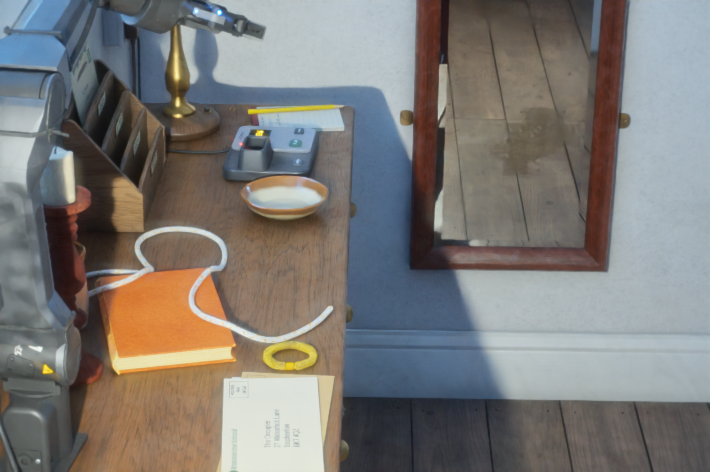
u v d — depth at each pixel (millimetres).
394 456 3357
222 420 1925
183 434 1897
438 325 3518
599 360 3524
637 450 3386
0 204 1682
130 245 2350
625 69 3280
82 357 2016
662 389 3551
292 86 3303
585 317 3505
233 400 1956
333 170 2605
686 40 3254
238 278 2259
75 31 2674
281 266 2294
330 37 3261
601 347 3514
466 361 3529
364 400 3556
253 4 3235
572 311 3500
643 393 3556
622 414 3514
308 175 2555
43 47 1707
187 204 2481
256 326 2135
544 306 3496
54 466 1818
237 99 3316
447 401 3555
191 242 2361
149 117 2592
